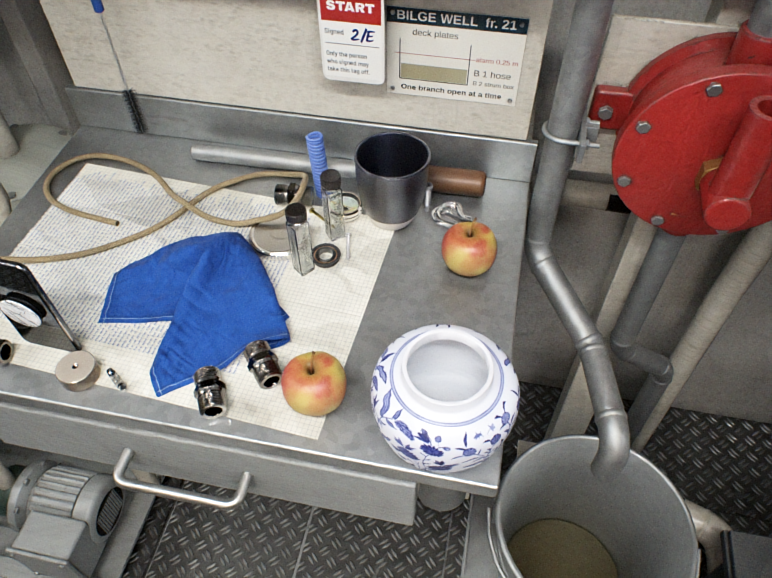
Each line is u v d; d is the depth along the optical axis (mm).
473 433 533
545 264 849
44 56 1130
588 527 1117
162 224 790
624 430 739
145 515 1414
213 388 622
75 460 1495
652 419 1343
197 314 697
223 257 722
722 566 1049
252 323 690
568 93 676
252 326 688
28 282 586
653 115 648
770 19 582
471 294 725
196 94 846
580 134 709
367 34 692
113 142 899
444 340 629
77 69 855
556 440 968
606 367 787
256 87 818
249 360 647
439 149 828
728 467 1526
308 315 708
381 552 1414
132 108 825
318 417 631
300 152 879
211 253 708
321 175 712
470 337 569
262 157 842
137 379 660
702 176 656
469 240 702
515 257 759
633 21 668
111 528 1324
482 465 600
